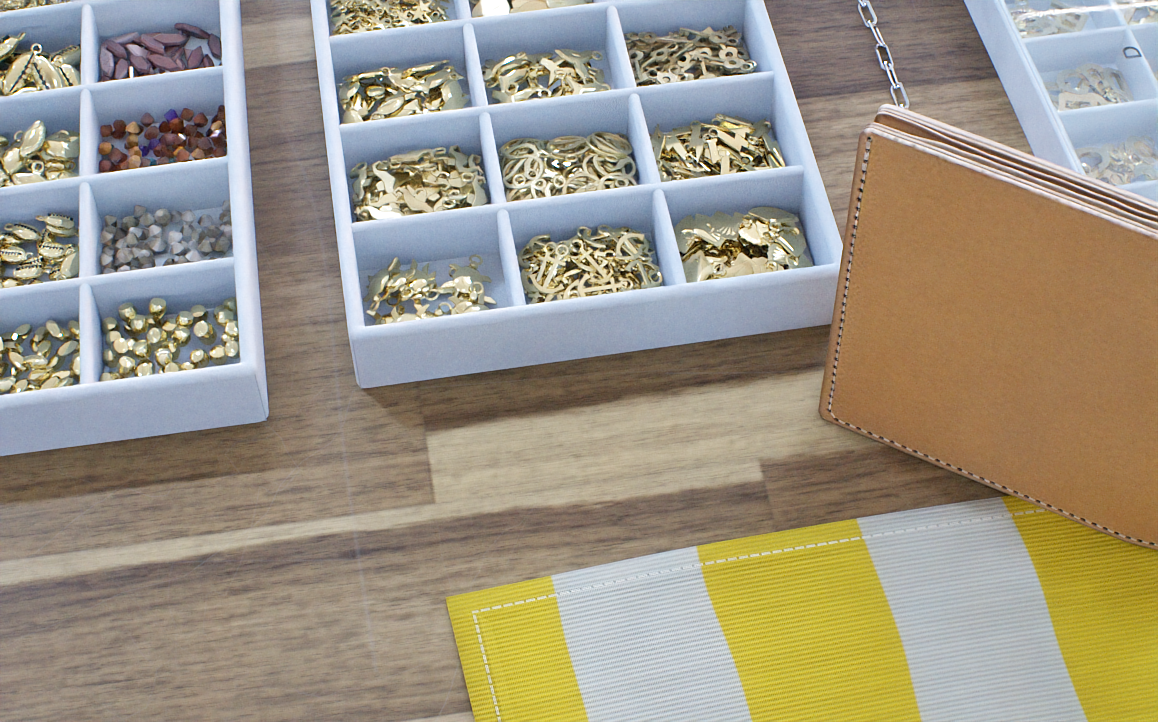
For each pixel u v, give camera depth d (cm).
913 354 43.7
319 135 52.7
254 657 43.6
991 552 45.0
